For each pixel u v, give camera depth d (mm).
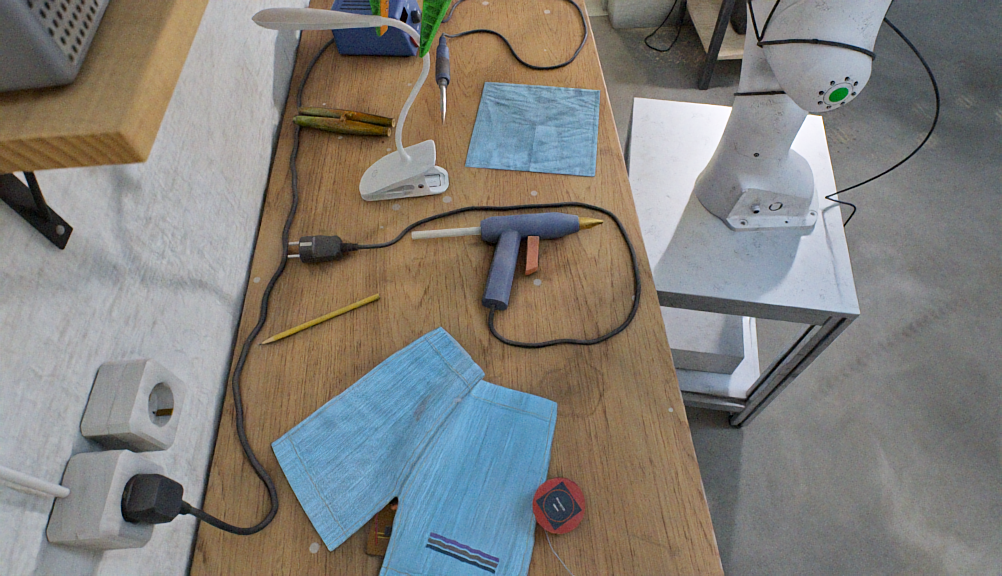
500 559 579
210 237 690
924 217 1787
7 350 393
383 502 599
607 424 660
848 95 709
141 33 280
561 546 589
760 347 1544
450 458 631
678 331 1291
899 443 1400
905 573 1243
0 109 251
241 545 589
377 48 1003
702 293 936
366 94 971
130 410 460
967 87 2129
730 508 1320
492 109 947
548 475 629
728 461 1379
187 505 490
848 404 1455
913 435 1410
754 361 1371
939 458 1379
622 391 681
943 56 2230
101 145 249
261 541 592
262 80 885
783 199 972
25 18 225
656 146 1118
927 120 2029
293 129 925
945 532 1288
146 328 552
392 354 706
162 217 593
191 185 655
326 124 905
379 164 830
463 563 572
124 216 531
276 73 945
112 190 517
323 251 760
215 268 697
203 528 598
